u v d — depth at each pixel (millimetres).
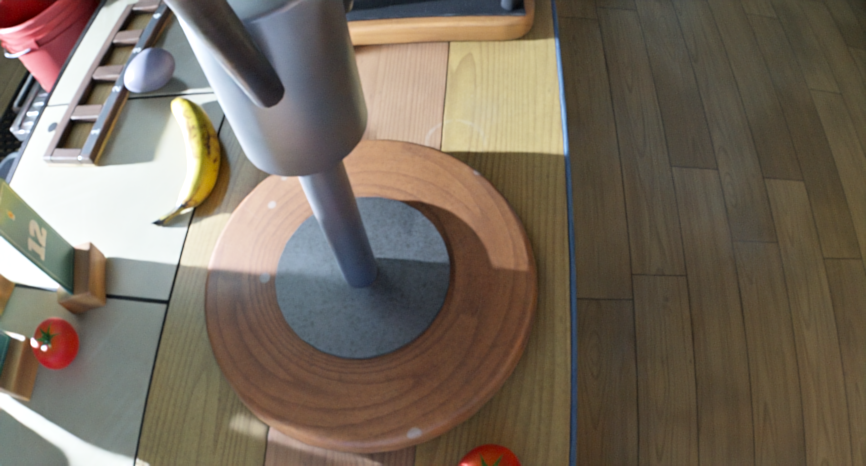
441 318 543
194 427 540
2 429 545
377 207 599
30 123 1112
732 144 1903
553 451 506
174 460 524
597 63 2126
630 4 2288
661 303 1650
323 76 297
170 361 577
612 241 1763
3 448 533
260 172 684
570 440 510
